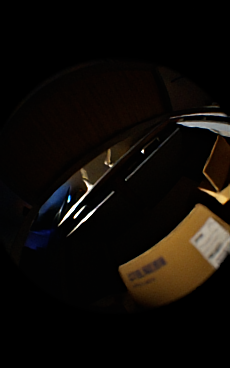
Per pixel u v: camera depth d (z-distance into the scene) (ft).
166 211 1.974
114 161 6.402
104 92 0.556
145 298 0.223
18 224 4.516
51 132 0.595
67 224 1.510
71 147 0.794
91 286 0.924
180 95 1.540
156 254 0.479
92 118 0.709
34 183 0.756
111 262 1.928
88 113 0.658
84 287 0.812
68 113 0.566
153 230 1.897
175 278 0.252
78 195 4.064
